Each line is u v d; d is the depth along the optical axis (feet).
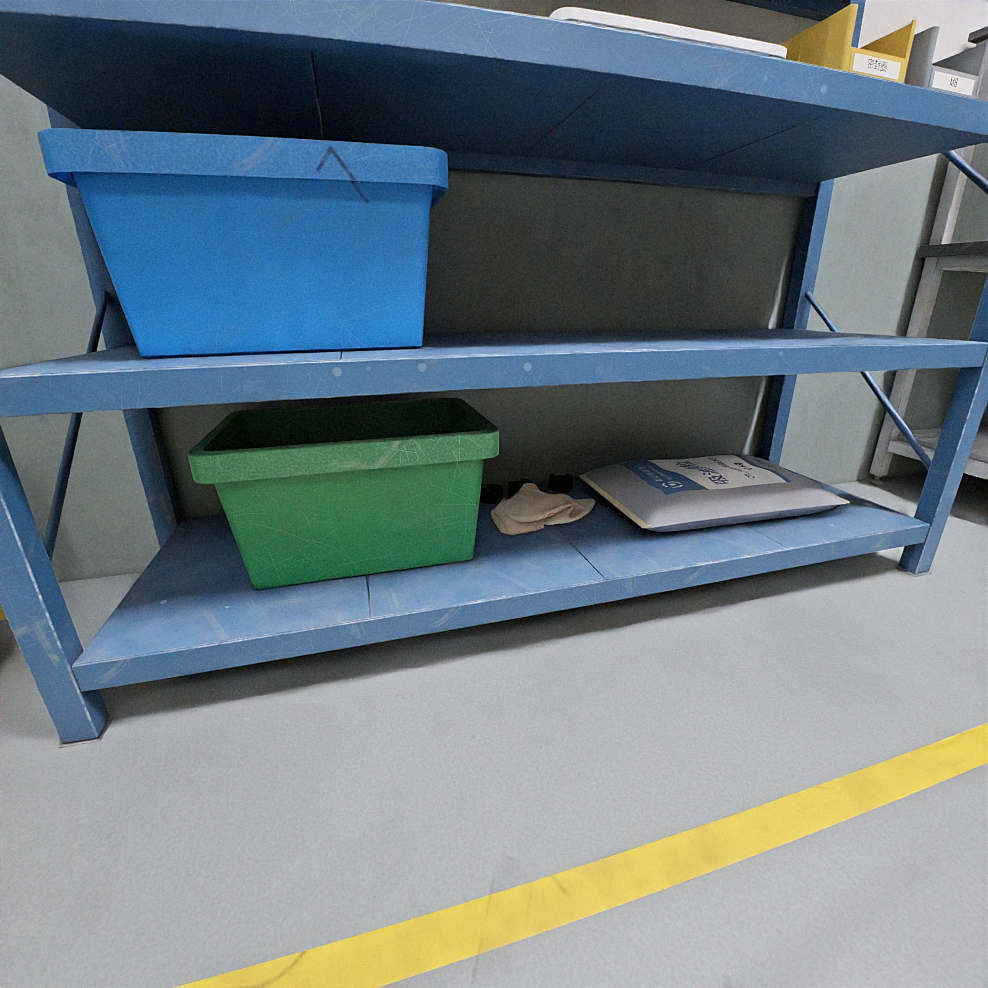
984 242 4.375
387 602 2.734
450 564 3.132
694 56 2.078
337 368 2.123
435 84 2.352
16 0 1.466
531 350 2.443
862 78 2.314
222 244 2.127
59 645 2.183
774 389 4.952
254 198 2.085
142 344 2.210
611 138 3.148
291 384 2.094
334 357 2.192
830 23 2.535
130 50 1.944
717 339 3.198
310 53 2.056
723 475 3.836
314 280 2.290
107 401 1.924
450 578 2.972
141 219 2.008
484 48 1.864
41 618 2.120
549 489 4.387
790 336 3.541
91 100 2.402
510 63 1.930
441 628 2.738
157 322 2.189
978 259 4.518
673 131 3.008
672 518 3.396
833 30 2.526
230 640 2.425
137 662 2.323
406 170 2.136
